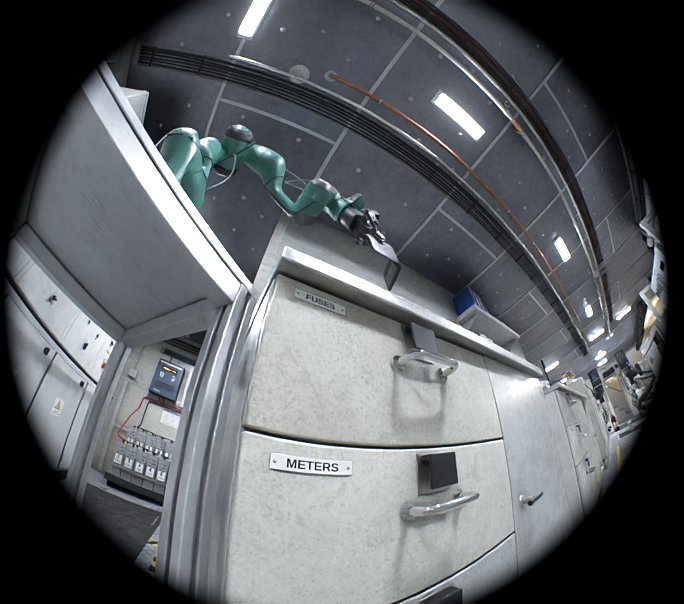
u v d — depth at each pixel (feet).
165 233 0.740
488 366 1.699
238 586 0.300
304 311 1.097
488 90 2.596
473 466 0.982
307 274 1.192
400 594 0.409
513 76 2.385
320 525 0.546
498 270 6.150
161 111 3.088
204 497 0.524
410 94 3.181
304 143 4.045
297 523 0.524
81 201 0.673
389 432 0.913
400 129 3.744
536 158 3.564
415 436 0.957
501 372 1.778
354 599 0.368
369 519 0.619
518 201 4.480
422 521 0.674
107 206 0.728
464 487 0.867
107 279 1.083
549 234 4.976
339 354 1.048
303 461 0.679
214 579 0.419
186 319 1.130
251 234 5.634
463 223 5.174
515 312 7.547
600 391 10.967
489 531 0.715
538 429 1.607
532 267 5.866
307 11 2.013
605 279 5.796
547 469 1.302
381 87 3.141
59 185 0.573
